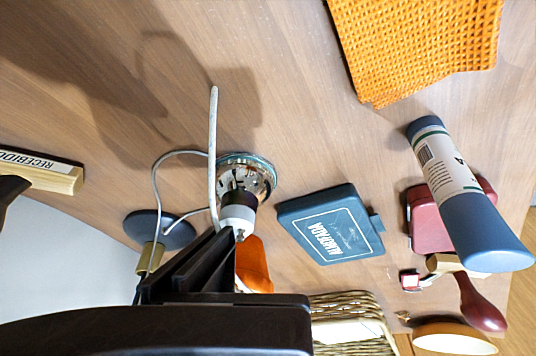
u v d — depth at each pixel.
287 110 0.191
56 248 0.281
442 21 0.136
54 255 0.278
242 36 0.157
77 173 0.226
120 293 0.323
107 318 0.077
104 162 0.233
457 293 0.421
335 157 0.223
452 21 0.136
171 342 0.066
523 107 0.187
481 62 0.143
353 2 0.130
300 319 0.074
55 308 0.273
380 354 0.573
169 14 0.149
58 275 0.278
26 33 0.163
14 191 0.212
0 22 0.162
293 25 0.152
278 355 0.063
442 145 0.172
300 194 0.259
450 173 0.158
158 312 0.079
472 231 0.135
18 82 0.184
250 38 0.157
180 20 0.151
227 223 0.198
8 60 0.175
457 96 0.181
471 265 0.137
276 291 0.437
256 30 0.154
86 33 0.159
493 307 0.287
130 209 0.282
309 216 0.254
